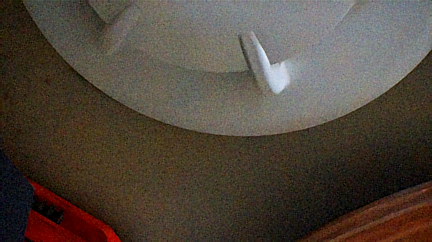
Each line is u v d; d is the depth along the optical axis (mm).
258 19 100
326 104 120
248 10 99
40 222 172
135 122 169
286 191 171
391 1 106
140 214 184
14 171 80
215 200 177
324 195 169
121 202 184
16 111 174
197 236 185
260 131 127
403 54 112
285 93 119
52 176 184
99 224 185
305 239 152
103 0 105
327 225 150
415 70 146
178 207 180
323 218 173
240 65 107
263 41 103
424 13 107
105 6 106
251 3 99
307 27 101
